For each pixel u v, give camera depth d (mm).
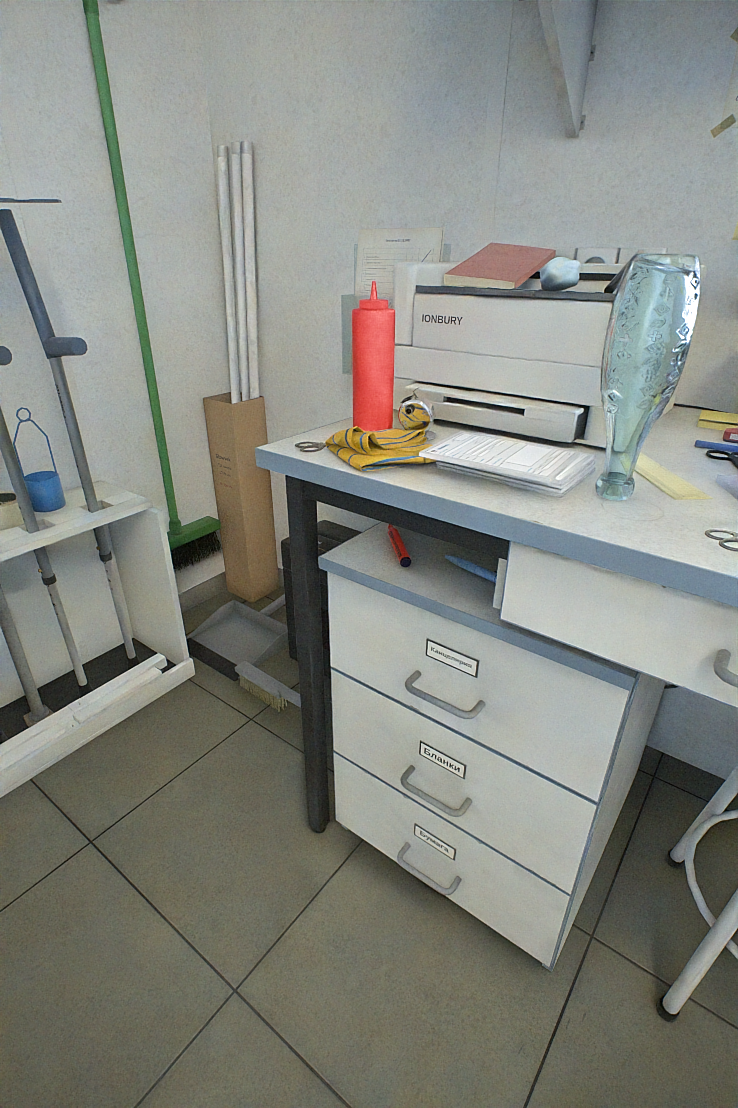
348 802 1006
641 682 632
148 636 1530
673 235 898
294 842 1057
